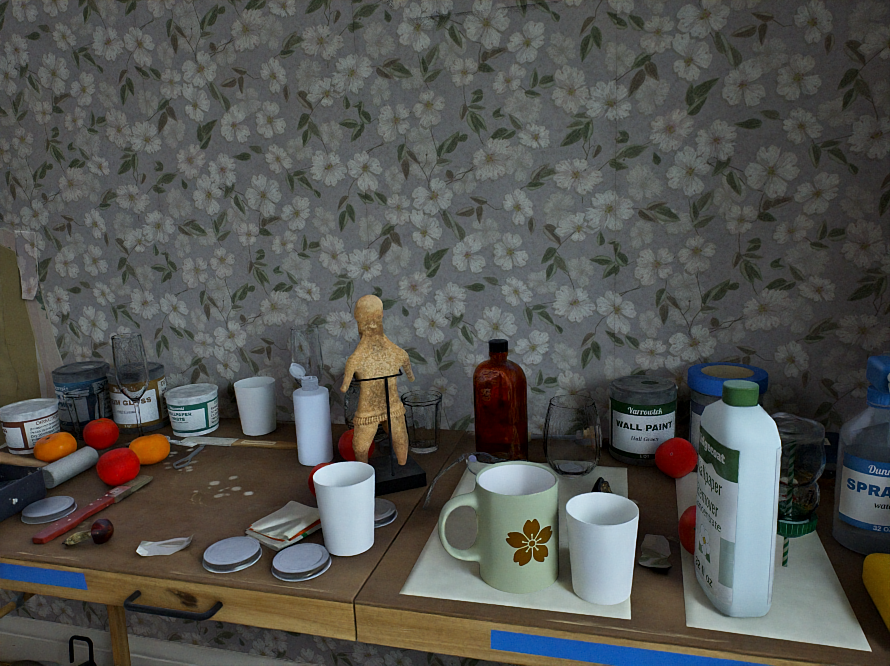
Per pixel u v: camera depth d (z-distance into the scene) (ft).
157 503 3.415
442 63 3.915
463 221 4.084
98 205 4.759
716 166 3.647
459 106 3.943
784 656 2.128
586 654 2.312
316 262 4.404
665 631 2.267
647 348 3.955
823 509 3.037
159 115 4.478
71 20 4.499
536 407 4.217
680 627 2.283
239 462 3.899
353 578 2.667
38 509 3.326
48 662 5.079
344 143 4.178
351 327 4.438
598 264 3.926
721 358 3.856
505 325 4.155
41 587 2.957
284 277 4.490
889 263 3.527
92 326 5.004
